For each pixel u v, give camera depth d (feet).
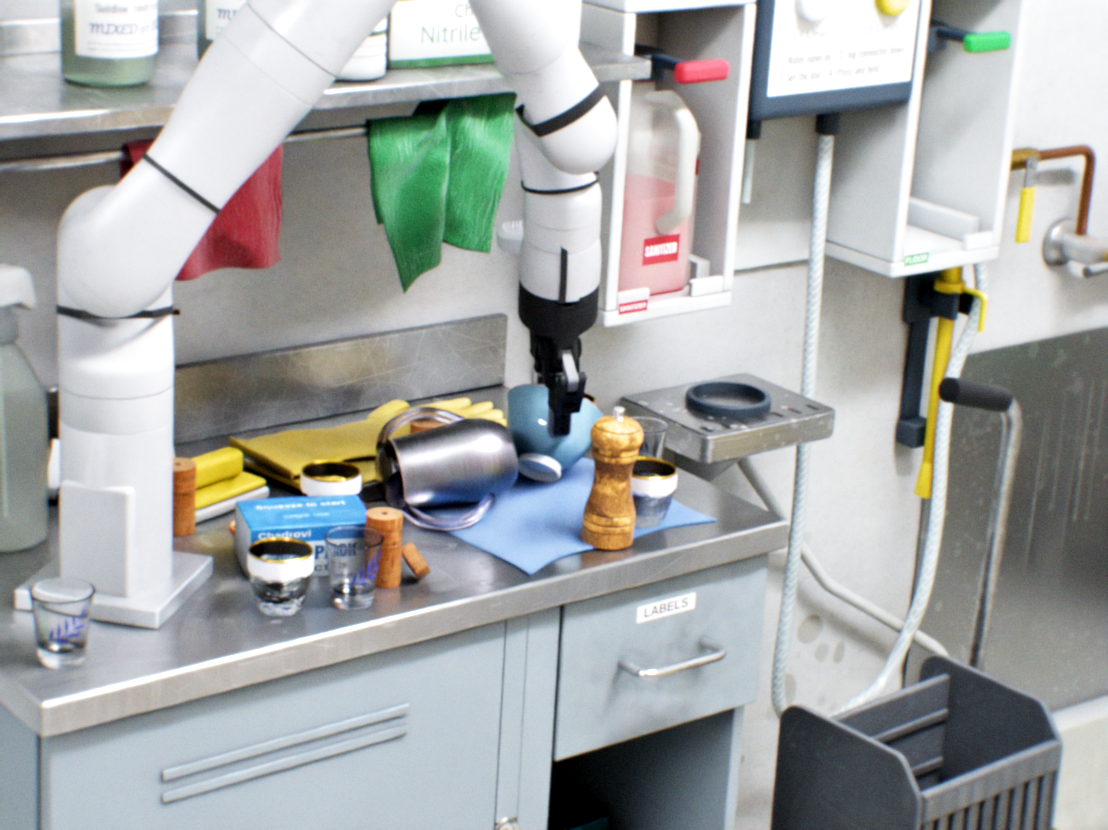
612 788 8.664
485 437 7.608
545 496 7.879
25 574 7.079
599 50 8.060
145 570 6.851
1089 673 11.683
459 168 7.702
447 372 8.751
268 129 6.473
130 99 6.953
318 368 8.404
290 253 8.270
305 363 8.365
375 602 7.019
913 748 9.233
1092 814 11.727
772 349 9.800
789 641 9.901
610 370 9.305
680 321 9.451
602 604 7.468
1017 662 11.326
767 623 10.255
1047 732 8.990
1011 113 9.503
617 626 7.534
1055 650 11.473
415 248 7.636
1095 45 10.433
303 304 8.362
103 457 6.705
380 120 7.508
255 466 7.900
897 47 8.976
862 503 10.397
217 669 6.608
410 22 7.552
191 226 6.509
